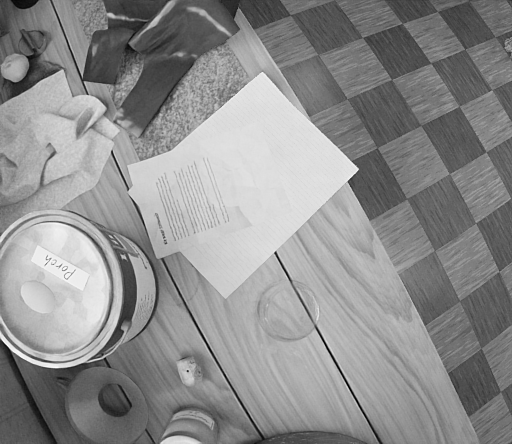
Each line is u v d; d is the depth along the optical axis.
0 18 0.640
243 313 0.590
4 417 0.493
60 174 0.578
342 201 0.625
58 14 0.648
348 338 0.594
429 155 1.590
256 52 0.656
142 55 0.617
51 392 0.549
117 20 0.645
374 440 0.570
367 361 0.590
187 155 0.617
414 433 0.575
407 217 1.543
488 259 1.541
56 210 0.403
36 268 0.397
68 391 0.494
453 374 1.459
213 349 0.579
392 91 1.624
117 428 0.514
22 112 0.612
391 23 1.683
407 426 0.577
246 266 0.599
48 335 0.387
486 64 1.690
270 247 0.605
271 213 0.611
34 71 0.628
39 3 0.650
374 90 1.618
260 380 0.576
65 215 0.403
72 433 0.541
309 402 0.575
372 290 0.607
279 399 0.573
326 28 1.652
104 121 0.620
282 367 0.581
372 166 1.565
